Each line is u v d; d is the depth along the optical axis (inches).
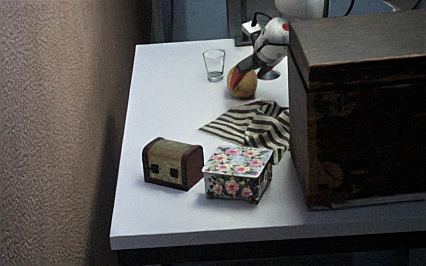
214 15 197.65
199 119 97.56
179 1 206.54
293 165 88.02
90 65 105.72
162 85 105.50
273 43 91.45
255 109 95.00
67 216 83.22
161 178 86.03
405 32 79.70
